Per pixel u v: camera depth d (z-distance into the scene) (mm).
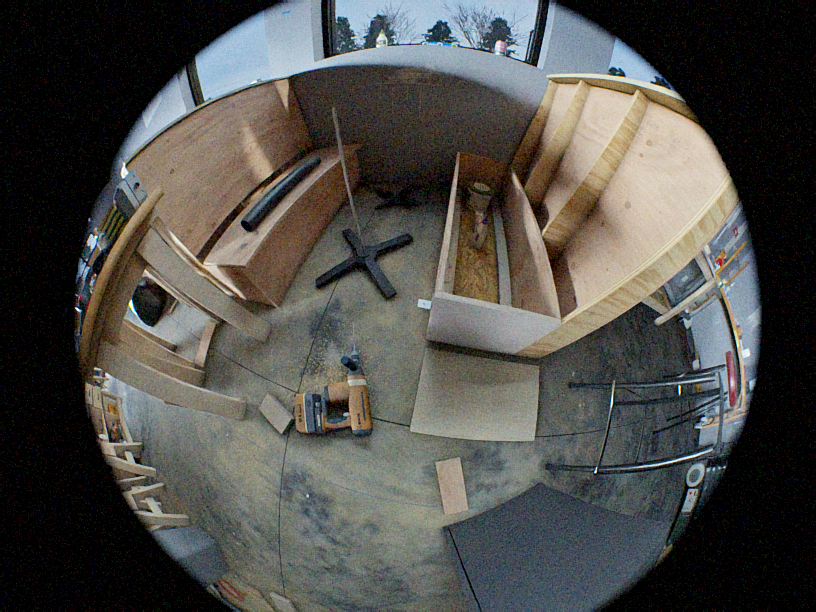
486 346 739
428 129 889
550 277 545
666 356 764
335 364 734
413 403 687
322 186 892
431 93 644
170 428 412
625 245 309
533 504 411
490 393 702
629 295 277
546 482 527
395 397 693
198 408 371
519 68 343
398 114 803
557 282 678
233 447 512
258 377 678
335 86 572
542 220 818
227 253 538
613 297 306
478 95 601
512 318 505
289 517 416
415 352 770
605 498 409
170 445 354
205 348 680
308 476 527
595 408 657
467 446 620
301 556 309
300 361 728
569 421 643
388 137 971
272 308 825
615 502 369
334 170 936
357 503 500
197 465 387
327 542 386
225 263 514
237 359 699
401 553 395
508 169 997
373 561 361
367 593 234
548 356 776
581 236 516
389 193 1141
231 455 491
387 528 456
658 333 861
